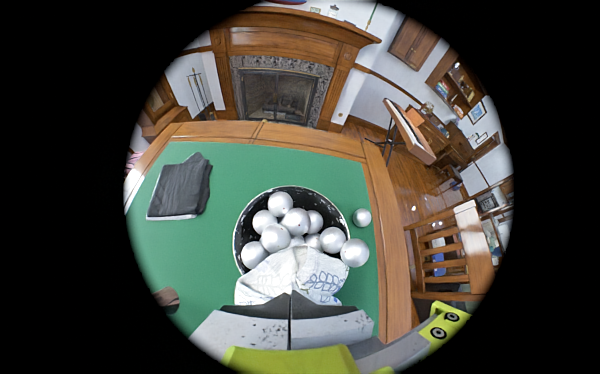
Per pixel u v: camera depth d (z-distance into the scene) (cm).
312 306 5.5
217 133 29.5
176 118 62.8
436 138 159.2
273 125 36.6
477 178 237.2
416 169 202.0
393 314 18.1
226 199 22.1
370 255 24.6
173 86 55.2
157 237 12.6
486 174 203.3
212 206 20.4
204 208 19.6
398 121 102.3
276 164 29.6
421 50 70.1
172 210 15.1
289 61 85.3
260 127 34.8
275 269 13.2
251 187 25.1
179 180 18.4
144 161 16.8
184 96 75.2
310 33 60.3
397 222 31.0
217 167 24.7
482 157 211.9
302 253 17.1
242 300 13.4
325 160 34.4
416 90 128.7
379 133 220.8
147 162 17.2
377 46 66.9
